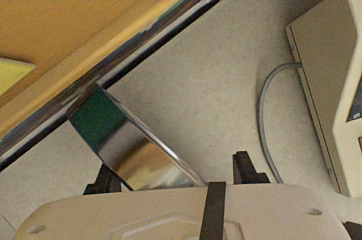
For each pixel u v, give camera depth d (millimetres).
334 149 338
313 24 307
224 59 370
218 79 370
